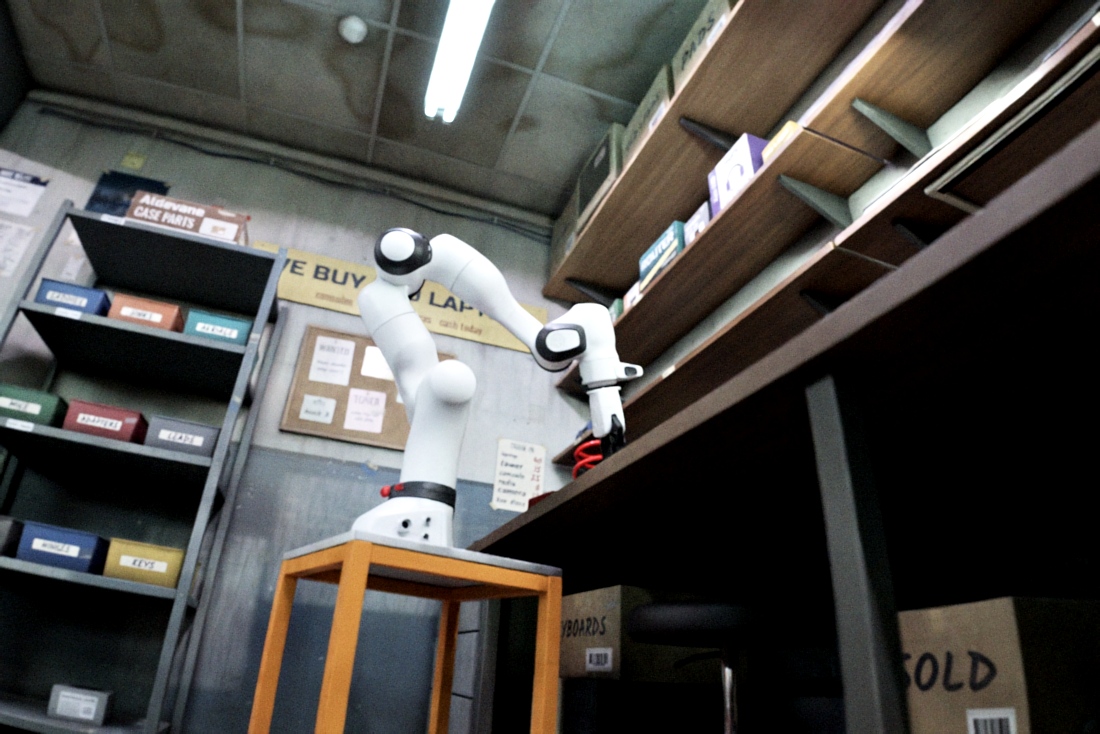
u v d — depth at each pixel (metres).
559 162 2.896
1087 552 0.852
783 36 1.683
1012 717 0.616
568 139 2.768
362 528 1.066
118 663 1.803
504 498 2.465
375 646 2.082
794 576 1.488
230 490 2.120
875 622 0.515
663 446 0.887
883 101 1.298
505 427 2.609
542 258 3.089
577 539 1.511
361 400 2.442
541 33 2.305
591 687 1.253
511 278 2.970
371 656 2.064
